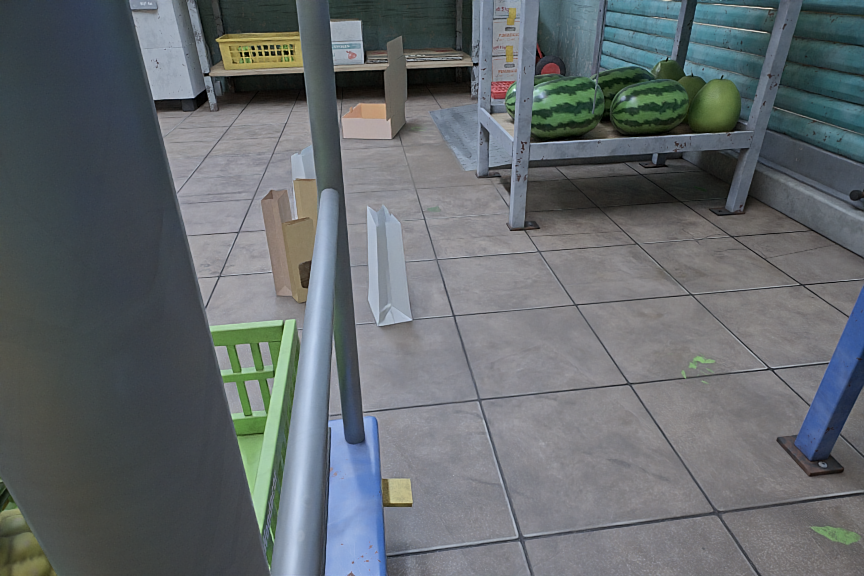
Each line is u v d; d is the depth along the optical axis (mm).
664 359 1133
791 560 747
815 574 729
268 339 614
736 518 803
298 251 1300
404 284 1230
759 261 1505
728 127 1694
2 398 51
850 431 951
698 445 929
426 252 1592
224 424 70
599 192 1995
